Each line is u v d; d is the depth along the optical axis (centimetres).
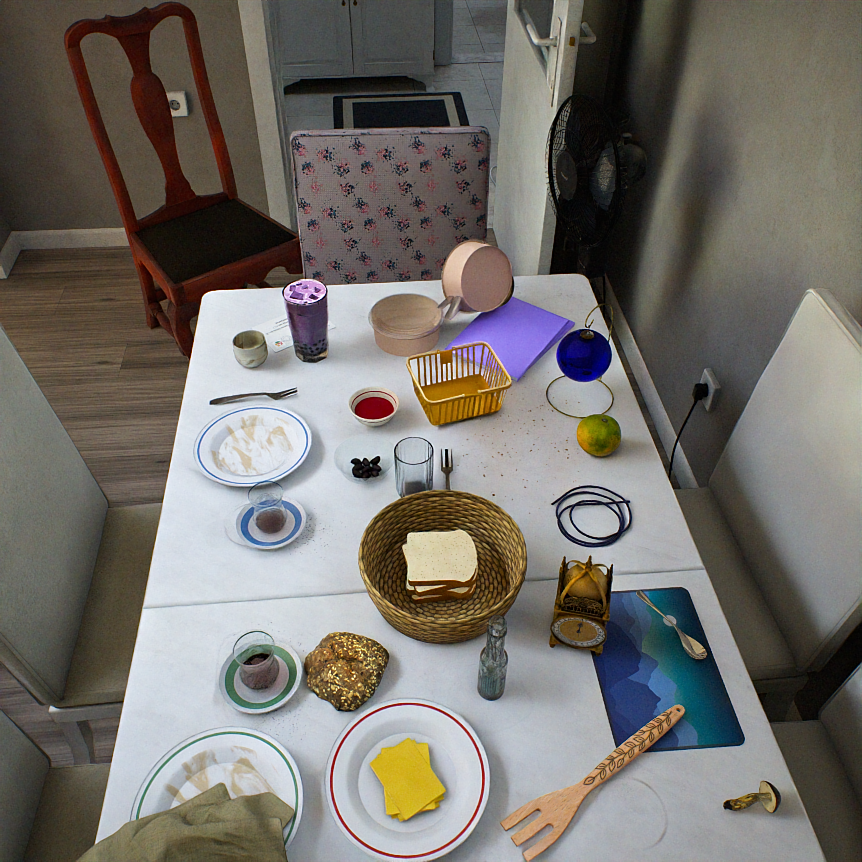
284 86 450.8
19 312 309.6
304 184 203.4
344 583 129.2
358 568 131.2
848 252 157.6
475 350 168.2
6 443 141.5
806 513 149.0
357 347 172.0
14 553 138.4
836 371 142.1
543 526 137.4
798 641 152.2
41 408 156.5
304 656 120.0
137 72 251.1
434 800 104.0
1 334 147.0
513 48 285.1
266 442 151.0
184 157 321.0
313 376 165.3
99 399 274.7
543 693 115.8
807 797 135.2
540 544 134.7
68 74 297.0
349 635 118.8
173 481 144.8
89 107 246.8
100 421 267.1
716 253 215.6
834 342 143.0
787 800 105.5
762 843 101.8
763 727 112.4
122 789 106.5
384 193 205.1
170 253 257.4
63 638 151.3
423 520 134.4
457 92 455.2
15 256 335.2
